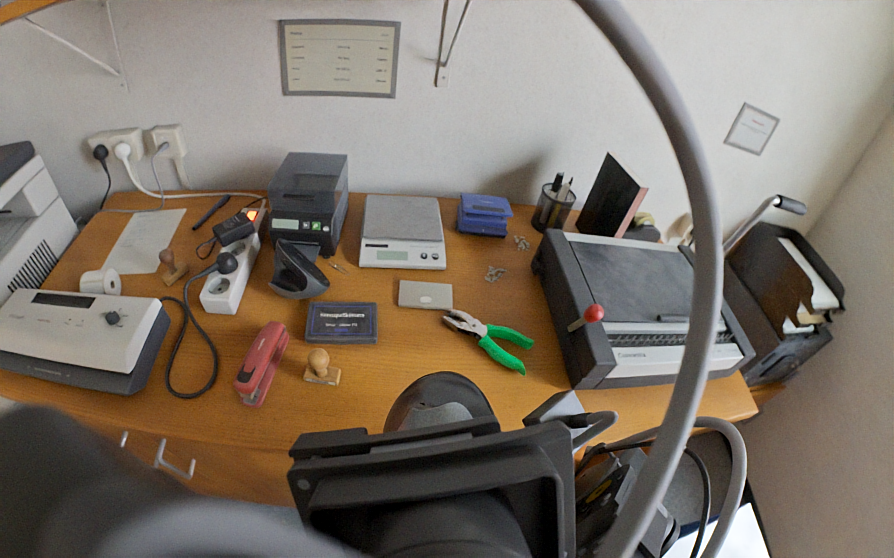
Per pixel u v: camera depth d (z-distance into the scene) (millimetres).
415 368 544
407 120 735
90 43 508
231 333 544
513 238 787
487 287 676
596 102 703
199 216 733
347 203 772
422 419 172
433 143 778
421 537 84
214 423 440
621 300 564
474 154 801
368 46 612
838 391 804
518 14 574
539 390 536
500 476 103
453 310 612
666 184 860
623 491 195
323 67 636
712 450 1296
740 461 131
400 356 555
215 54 589
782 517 903
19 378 402
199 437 422
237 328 552
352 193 840
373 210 746
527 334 609
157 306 491
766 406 1130
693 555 116
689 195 75
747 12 503
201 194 780
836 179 802
